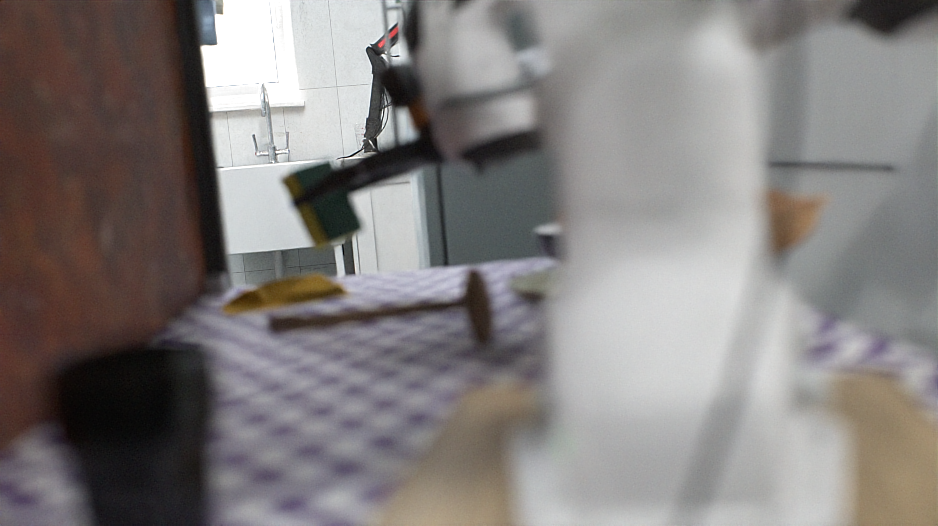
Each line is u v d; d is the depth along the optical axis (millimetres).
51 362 476
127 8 1162
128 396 446
